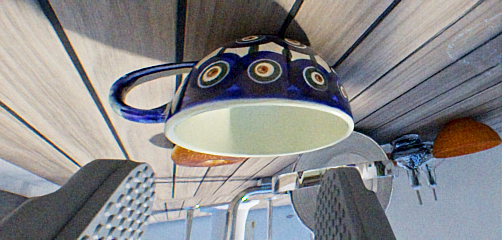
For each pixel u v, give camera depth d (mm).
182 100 107
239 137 181
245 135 184
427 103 316
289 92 111
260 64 114
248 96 103
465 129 371
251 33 150
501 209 574
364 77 224
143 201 71
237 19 138
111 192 54
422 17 161
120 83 112
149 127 250
